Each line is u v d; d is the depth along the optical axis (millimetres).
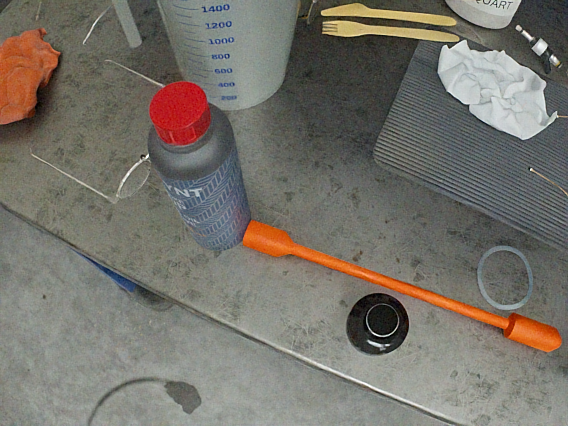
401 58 484
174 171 267
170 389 1217
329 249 410
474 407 367
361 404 1219
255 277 400
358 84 469
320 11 505
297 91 464
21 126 448
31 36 440
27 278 1302
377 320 354
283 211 420
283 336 385
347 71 475
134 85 465
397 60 483
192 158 264
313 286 399
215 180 287
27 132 445
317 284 400
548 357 382
